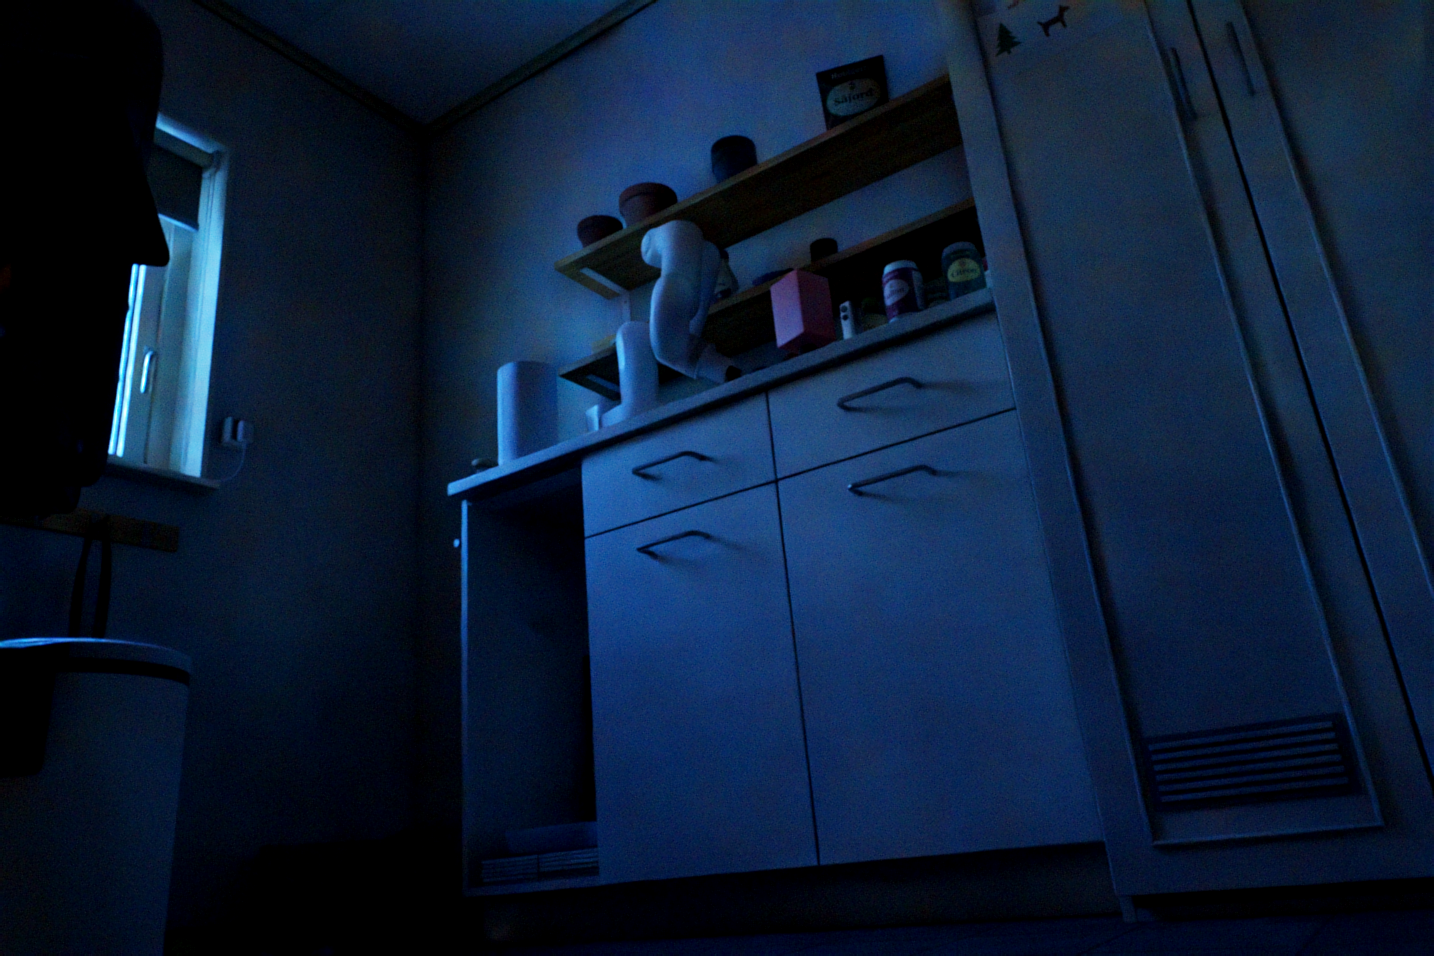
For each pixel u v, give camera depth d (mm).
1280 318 1301
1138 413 1369
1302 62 1364
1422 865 1090
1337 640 1182
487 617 2161
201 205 2833
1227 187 1378
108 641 1231
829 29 2630
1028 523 1497
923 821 1475
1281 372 1285
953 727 1484
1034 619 1458
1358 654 1168
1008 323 1504
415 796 2769
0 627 2066
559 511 2341
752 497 1775
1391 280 1242
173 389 2650
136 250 921
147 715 1247
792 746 1617
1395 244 1250
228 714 2407
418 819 2742
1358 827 1125
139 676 1248
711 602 1768
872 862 1574
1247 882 1173
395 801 2719
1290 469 1252
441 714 2791
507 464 2104
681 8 2958
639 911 1778
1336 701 1168
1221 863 1191
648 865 1708
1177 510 1312
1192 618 1272
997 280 1530
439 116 3461
